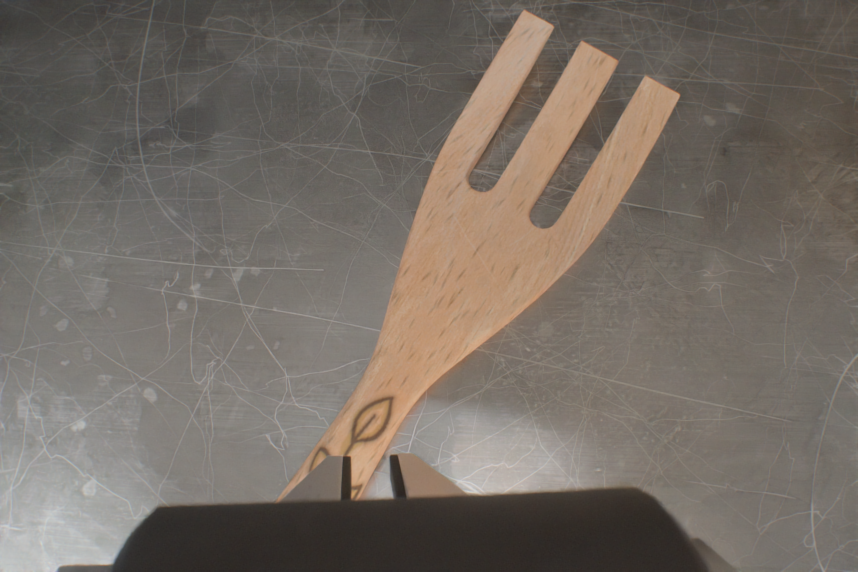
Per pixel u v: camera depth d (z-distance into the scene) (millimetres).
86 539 244
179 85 266
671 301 234
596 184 234
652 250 237
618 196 233
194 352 250
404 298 236
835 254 230
